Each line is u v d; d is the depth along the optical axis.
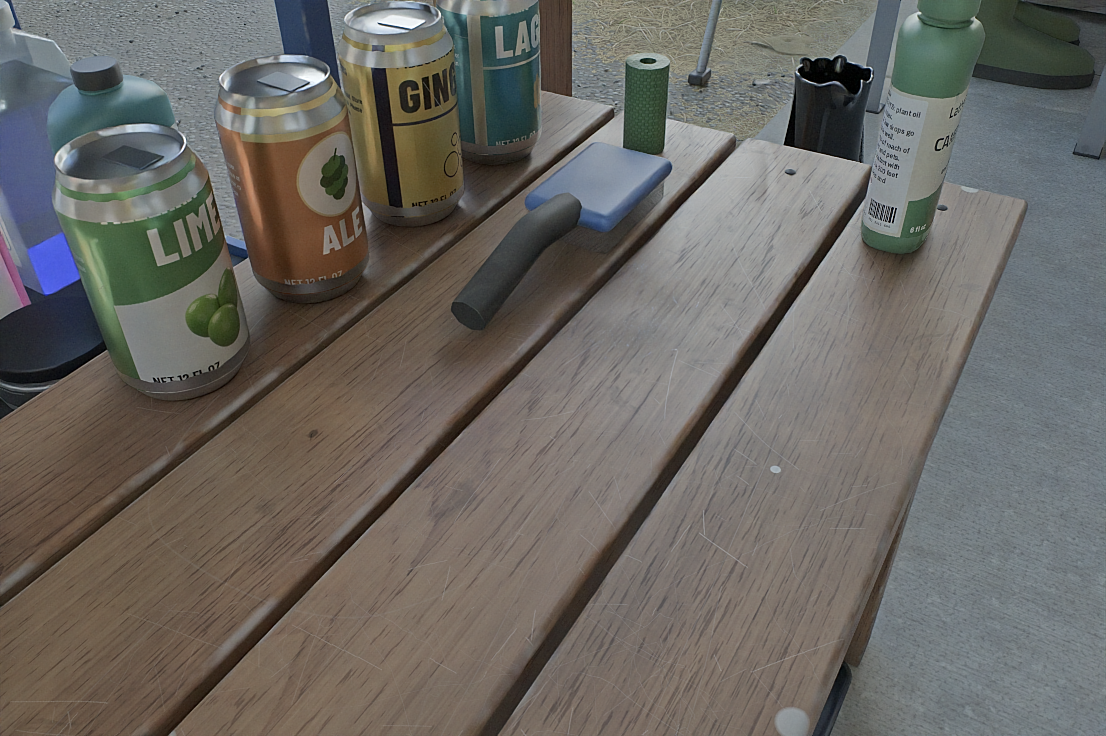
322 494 0.429
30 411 0.474
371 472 0.439
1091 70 1.847
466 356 0.504
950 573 0.956
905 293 0.544
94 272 0.427
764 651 0.363
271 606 0.384
